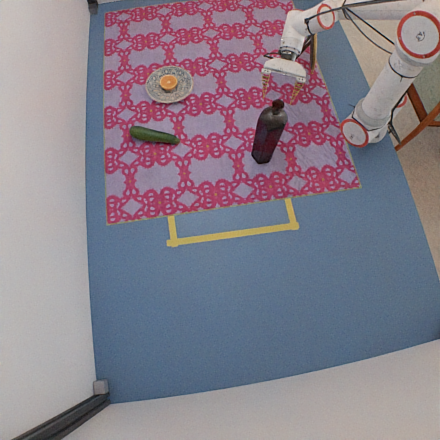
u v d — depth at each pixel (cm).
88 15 140.6
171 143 120.4
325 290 103.9
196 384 94.4
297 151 120.0
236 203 113.0
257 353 97.6
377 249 108.5
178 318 100.7
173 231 109.7
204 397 86.4
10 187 65.4
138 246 107.9
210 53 135.0
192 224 110.6
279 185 115.4
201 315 101.1
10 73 68.9
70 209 97.8
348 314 101.5
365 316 101.3
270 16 143.5
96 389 90.0
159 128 122.4
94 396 87.0
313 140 121.6
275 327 100.1
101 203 112.6
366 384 68.6
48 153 86.7
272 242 108.9
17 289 62.5
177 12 143.6
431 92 172.6
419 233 110.5
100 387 90.2
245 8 145.0
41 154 82.3
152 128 122.4
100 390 90.0
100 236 108.8
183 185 115.0
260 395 78.7
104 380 91.8
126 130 122.1
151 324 99.9
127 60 133.6
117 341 98.0
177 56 134.3
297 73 104.5
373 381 69.7
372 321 100.8
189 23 141.1
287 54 103.0
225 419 63.2
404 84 80.4
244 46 136.7
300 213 112.3
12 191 66.0
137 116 124.1
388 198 114.6
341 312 101.7
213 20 141.9
